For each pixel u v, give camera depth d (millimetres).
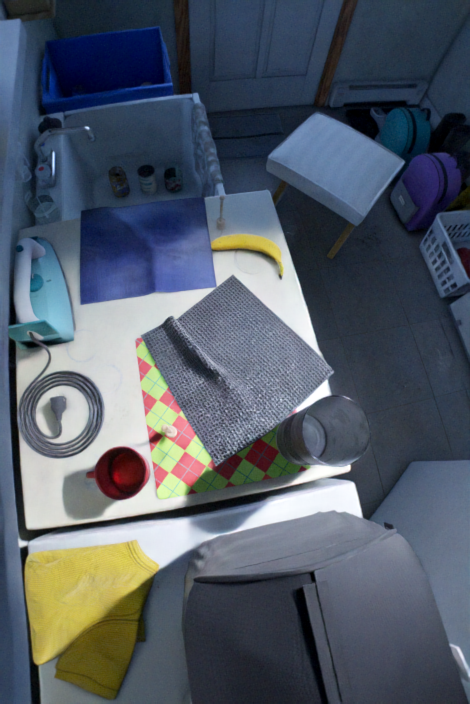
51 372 715
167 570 603
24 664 199
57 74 1438
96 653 543
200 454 669
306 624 334
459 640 711
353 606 346
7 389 260
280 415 692
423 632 362
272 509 641
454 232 1911
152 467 662
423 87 2242
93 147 1267
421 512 1211
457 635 724
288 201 2066
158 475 655
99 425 679
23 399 693
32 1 984
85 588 557
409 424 1661
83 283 779
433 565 952
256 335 745
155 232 823
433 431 1650
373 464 1598
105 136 1235
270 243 790
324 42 1928
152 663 550
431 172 1693
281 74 2104
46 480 647
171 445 673
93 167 1347
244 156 2162
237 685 339
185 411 692
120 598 568
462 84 2022
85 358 727
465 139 1953
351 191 1525
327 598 337
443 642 364
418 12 1827
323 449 673
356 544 385
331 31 1870
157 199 1396
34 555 588
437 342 1801
